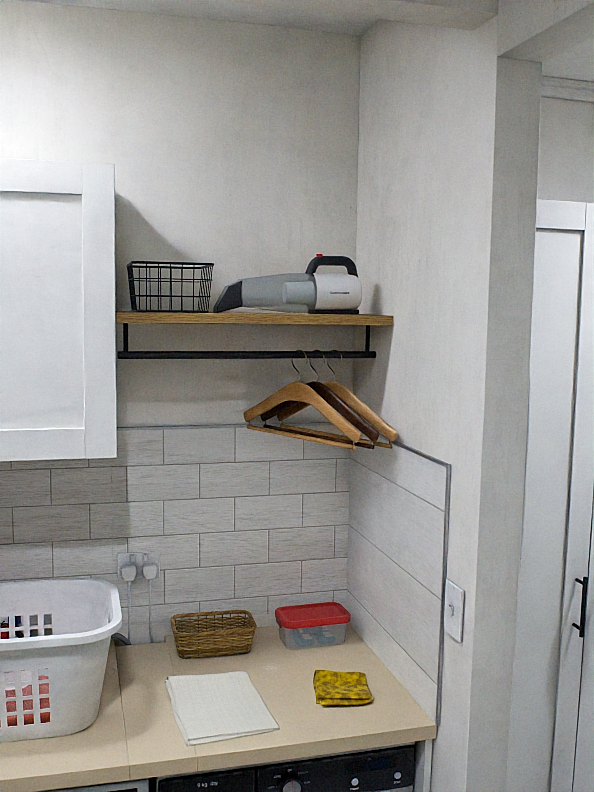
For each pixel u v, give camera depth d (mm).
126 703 1873
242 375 2245
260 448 2274
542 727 2202
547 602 2157
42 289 1754
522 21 1417
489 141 1543
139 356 1957
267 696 1921
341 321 1987
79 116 2053
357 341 2294
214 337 2212
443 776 1779
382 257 2097
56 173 1727
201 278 2118
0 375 1751
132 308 2051
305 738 1734
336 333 2304
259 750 1692
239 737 1734
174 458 2212
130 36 2064
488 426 1592
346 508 2364
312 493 2331
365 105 2199
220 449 2244
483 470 1600
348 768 1810
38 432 1779
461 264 1667
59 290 1764
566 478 2128
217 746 1696
